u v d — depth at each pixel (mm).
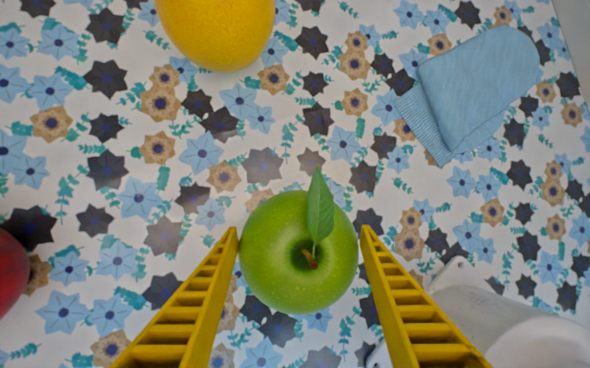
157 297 196
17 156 187
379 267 129
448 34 261
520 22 278
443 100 236
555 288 258
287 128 224
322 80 233
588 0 262
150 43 210
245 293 207
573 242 267
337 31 240
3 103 189
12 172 186
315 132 228
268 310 209
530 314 169
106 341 188
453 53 255
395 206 236
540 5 285
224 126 215
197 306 120
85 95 198
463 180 250
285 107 225
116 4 208
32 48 195
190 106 211
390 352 111
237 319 204
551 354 159
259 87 223
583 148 279
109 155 198
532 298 253
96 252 191
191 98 212
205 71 216
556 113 277
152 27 211
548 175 268
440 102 236
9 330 178
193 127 210
